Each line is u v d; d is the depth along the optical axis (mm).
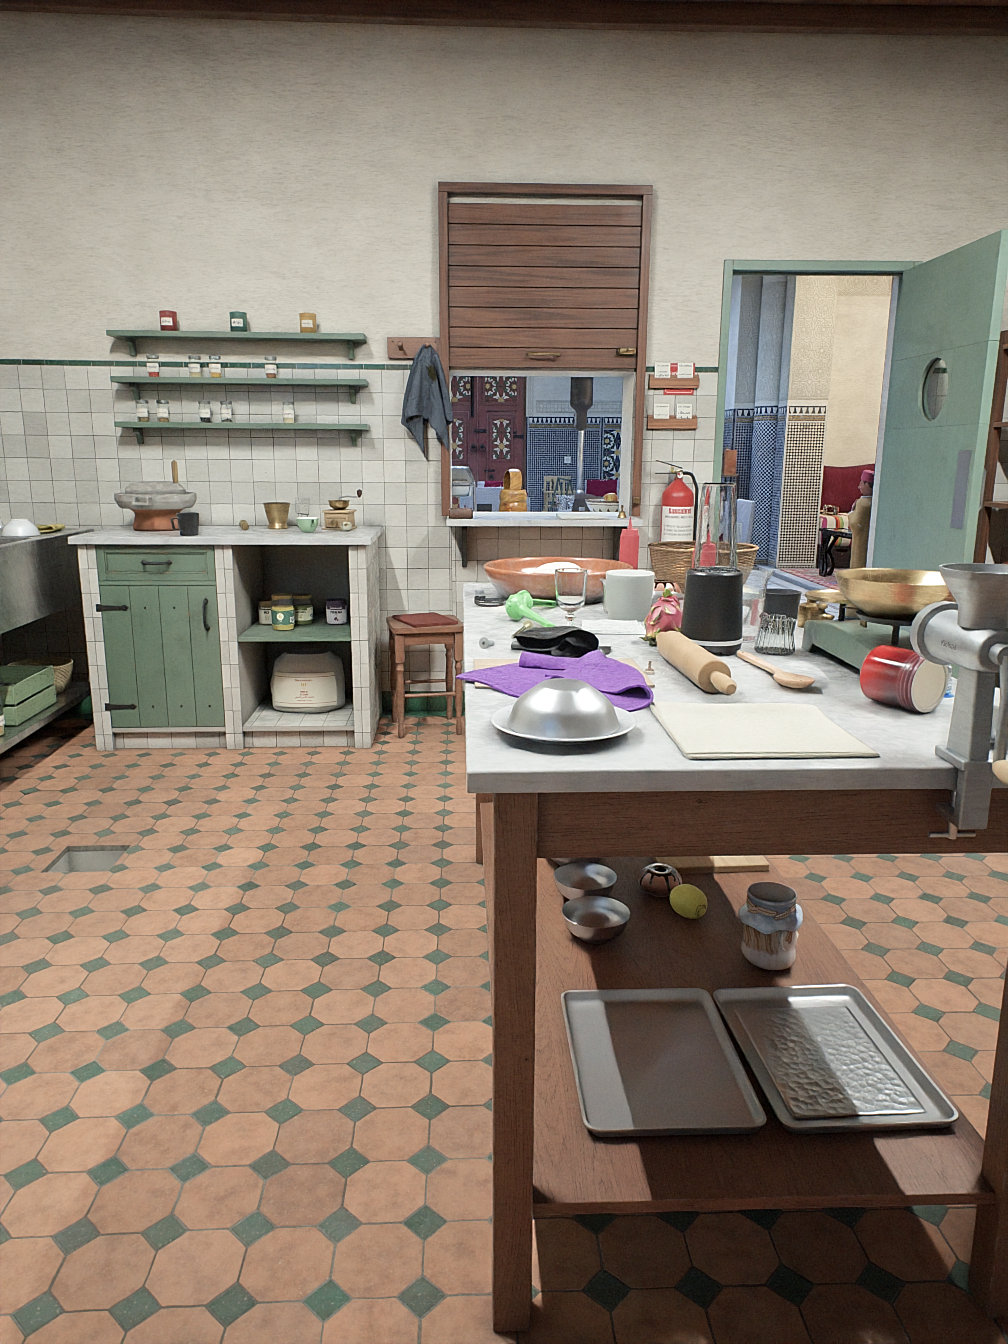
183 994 2228
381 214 4170
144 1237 1547
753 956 1945
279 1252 1518
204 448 4349
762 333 9980
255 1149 1738
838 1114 1535
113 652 3939
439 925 2554
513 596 2179
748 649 1886
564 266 4221
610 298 4258
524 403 12778
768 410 10041
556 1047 1706
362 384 4194
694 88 4118
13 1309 1422
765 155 4189
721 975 1944
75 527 4401
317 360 4291
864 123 4180
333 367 4297
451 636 4170
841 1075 1630
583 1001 1842
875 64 4131
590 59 4075
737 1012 1809
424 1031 2088
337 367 4298
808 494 9940
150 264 4174
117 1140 1761
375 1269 1487
